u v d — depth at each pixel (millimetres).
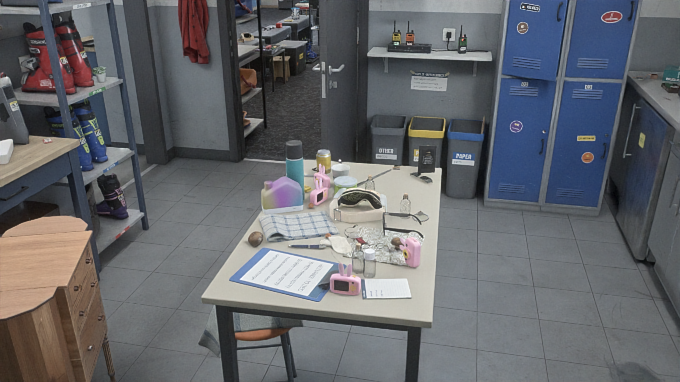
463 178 4098
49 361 1815
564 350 2645
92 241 3174
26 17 3170
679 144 2896
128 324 2830
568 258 3394
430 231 2137
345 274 1760
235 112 4667
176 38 4516
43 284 1815
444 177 4504
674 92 3340
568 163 3783
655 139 3138
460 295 3050
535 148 3790
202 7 4322
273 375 2500
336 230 2139
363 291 1770
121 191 3569
